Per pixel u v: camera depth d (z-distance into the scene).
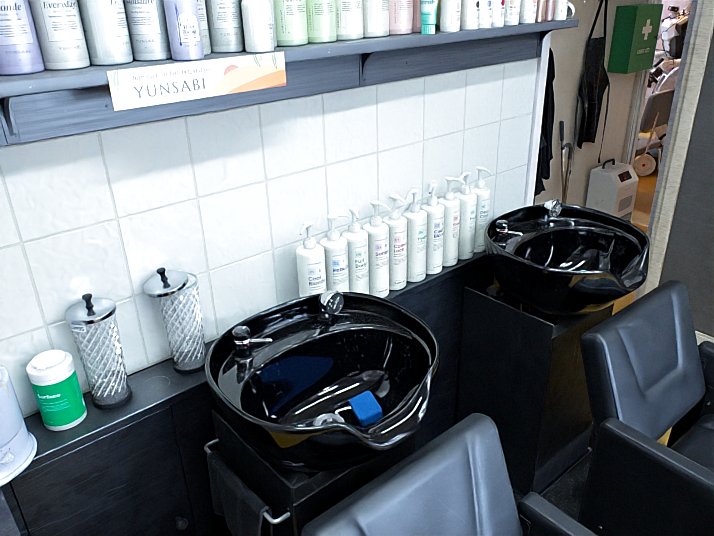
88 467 1.366
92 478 1.382
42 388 1.294
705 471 1.505
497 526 1.357
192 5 1.207
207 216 1.536
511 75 2.165
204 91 1.270
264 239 1.677
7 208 1.228
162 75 1.202
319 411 1.514
